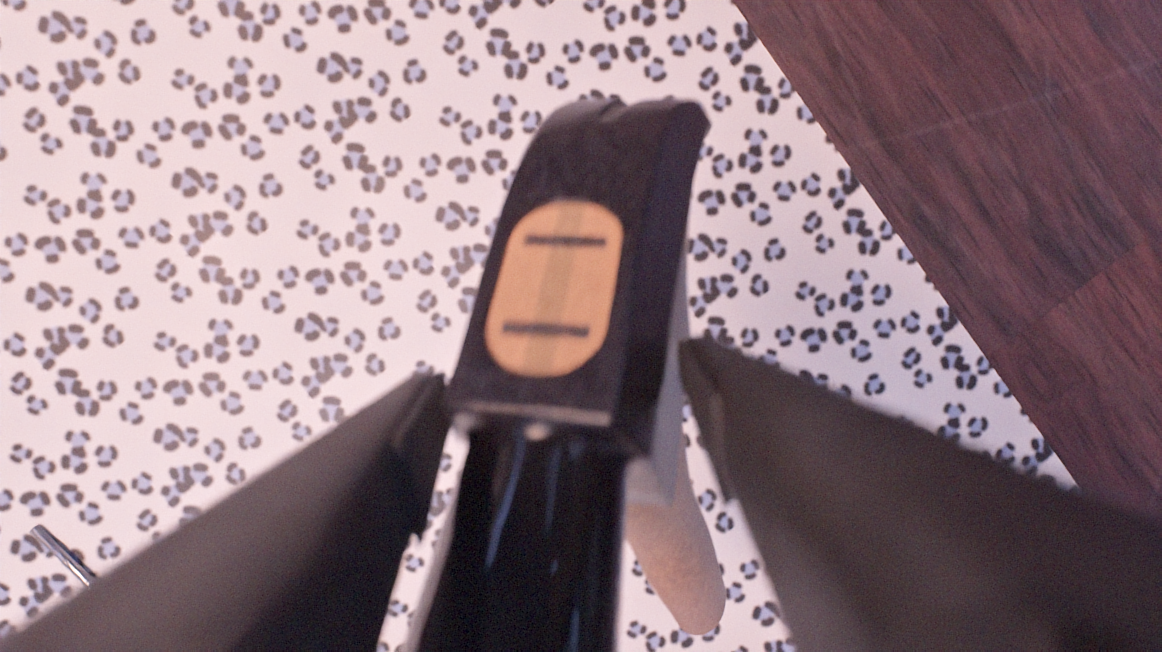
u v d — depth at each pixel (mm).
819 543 52
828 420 67
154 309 416
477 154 417
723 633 454
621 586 92
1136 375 452
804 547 55
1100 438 455
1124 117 435
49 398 417
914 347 442
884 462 57
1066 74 431
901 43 424
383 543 74
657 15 414
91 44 400
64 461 421
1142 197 441
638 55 416
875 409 69
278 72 406
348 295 421
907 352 442
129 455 423
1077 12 428
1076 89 432
